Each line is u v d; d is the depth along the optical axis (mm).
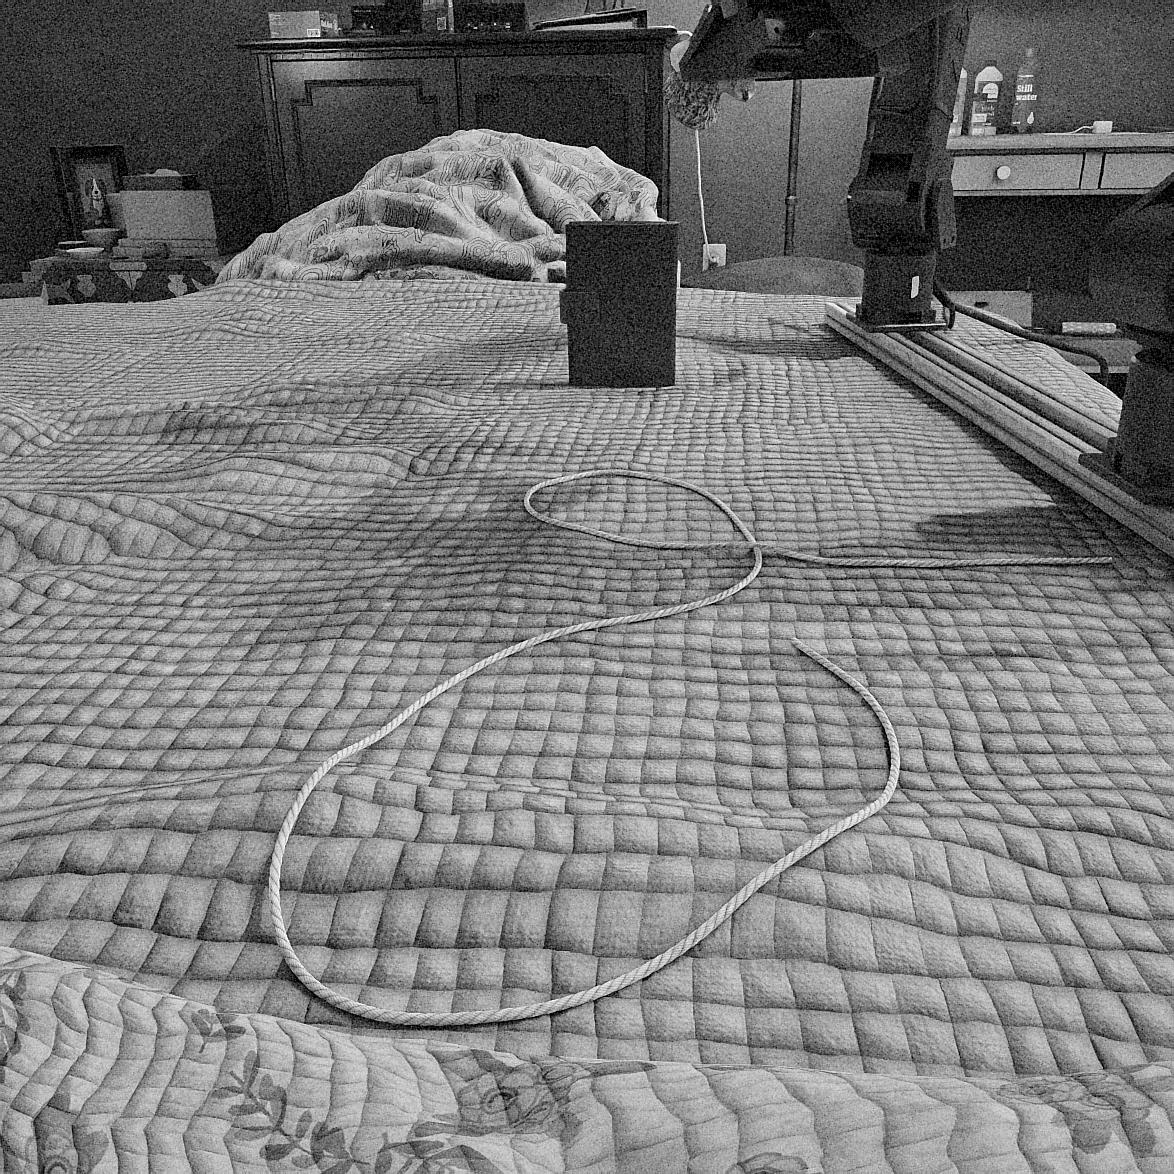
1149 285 511
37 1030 237
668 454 716
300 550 571
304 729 402
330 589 523
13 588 515
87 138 3423
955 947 294
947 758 382
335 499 648
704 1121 205
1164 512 539
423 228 1492
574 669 445
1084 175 2819
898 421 770
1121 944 295
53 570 544
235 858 324
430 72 2561
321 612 499
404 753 386
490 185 1516
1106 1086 204
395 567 544
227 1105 218
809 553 556
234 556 567
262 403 844
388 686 434
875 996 279
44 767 385
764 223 3326
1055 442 648
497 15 2694
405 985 287
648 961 293
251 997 284
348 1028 273
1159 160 2785
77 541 564
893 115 881
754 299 1251
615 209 1500
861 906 301
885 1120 197
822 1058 262
